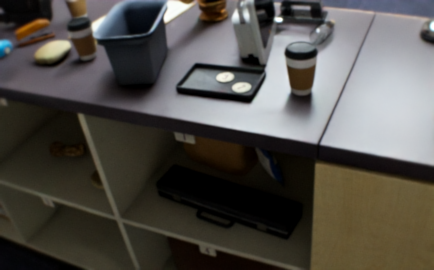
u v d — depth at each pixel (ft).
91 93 3.517
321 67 3.490
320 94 3.207
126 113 3.316
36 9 4.701
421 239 2.912
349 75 3.389
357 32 3.898
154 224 4.264
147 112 3.238
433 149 2.650
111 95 3.463
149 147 4.612
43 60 3.945
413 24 3.944
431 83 3.193
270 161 4.215
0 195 5.269
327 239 3.277
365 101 3.093
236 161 4.528
